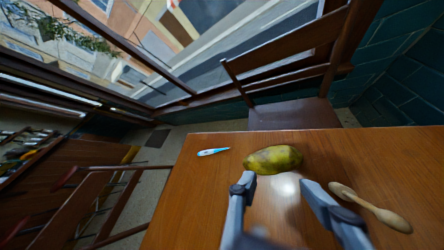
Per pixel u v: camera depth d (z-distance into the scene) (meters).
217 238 0.169
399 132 0.138
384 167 0.128
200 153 0.286
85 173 1.546
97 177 0.453
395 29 0.316
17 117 2.115
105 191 1.682
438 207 0.099
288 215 0.145
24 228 1.147
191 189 0.246
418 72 0.344
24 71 0.758
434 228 0.095
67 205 0.380
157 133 2.182
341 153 0.154
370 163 0.135
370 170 0.132
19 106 1.872
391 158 0.129
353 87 0.560
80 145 1.553
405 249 0.096
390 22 0.302
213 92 0.864
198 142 0.333
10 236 0.836
